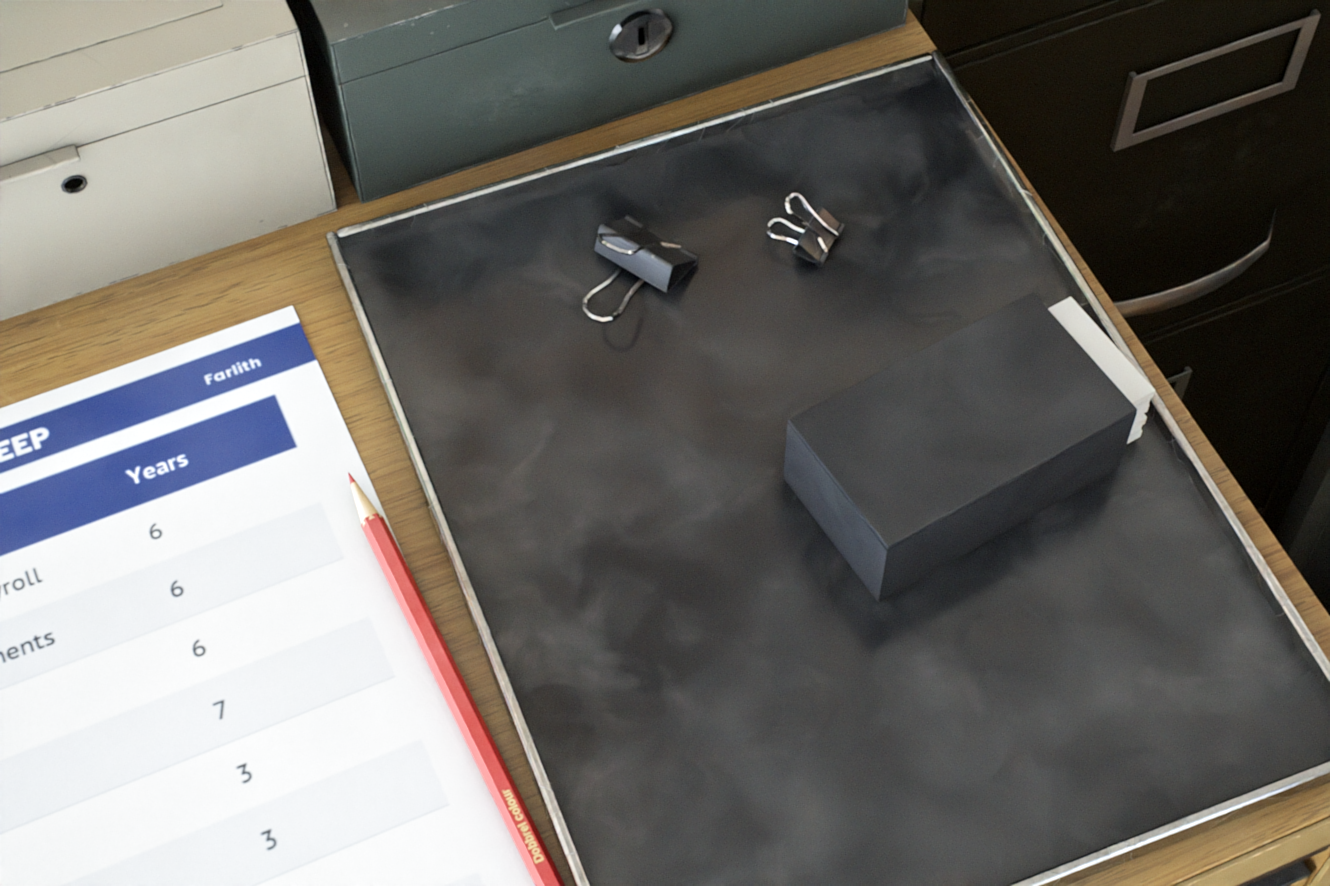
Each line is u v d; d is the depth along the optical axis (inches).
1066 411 26.22
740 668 25.84
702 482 27.35
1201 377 50.84
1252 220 45.64
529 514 27.10
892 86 31.18
